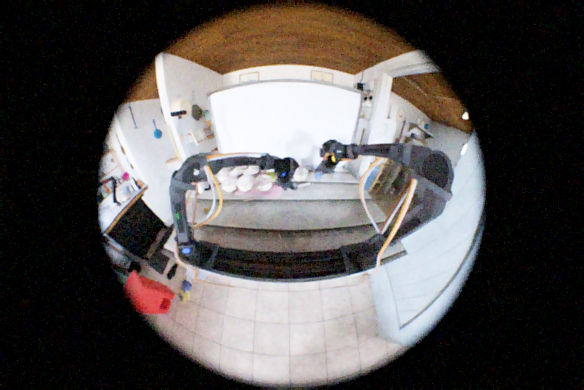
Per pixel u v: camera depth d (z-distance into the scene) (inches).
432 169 3.35
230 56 18.26
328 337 15.61
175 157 43.72
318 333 17.15
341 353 10.16
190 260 9.69
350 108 27.67
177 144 22.94
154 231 31.58
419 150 3.92
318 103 27.56
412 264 14.68
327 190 29.93
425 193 4.14
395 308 12.74
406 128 47.09
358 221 21.17
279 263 14.73
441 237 9.09
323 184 32.30
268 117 30.60
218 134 32.51
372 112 30.15
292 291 29.24
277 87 23.96
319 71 33.48
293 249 16.85
